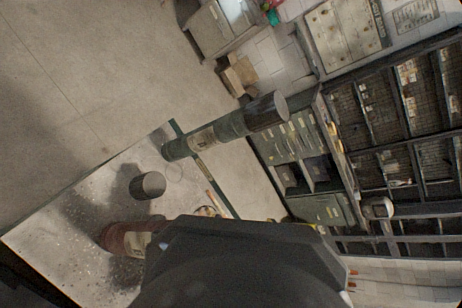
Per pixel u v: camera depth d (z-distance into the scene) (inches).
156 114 62.53
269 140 91.62
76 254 15.37
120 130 52.59
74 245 15.41
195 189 26.15
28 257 13.37
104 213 17.54
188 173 25.91
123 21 61.27
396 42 74.48
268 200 101.75
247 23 68.41
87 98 48.17
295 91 100.34
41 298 29.28
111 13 58.71
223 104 91.80
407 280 133.79
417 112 82.72
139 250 12.42
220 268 2.10
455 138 72.73
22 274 33.30
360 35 77.05
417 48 72.49
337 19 77.47
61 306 30.89
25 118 38.55
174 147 21.80
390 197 95.98
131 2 65.41
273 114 14.66
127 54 59.62
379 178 104.68
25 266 33.82
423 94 78.76
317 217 103.80
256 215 90.55
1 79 37.11
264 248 4.08
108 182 18.41
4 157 35.09
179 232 4.64
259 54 98.18
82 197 16.58
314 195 97.48
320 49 85.21
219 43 76.19
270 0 74.31
